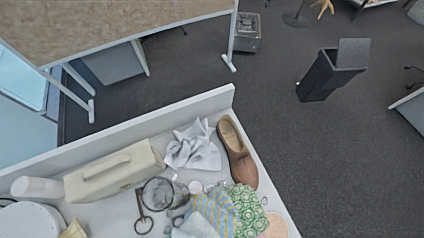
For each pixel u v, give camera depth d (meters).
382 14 2.273
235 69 1.657
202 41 1.922
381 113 1.441
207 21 2.121
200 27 2.058
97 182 0.357
